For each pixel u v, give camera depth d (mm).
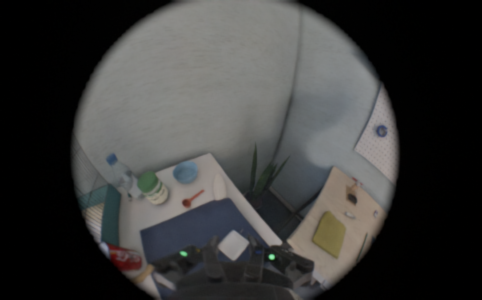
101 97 123
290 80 537
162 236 187
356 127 327
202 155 500
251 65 359
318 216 274
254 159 711
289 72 491
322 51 296
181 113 333
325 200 323
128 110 210
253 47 304
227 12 159
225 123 472
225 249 102
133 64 144
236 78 367
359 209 241
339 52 219
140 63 156
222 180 352
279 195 1080
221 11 150
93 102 107
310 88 489
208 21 167
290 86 570
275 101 575
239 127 536
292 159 822
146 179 224
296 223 854
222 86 359
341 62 246
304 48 370
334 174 438
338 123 421
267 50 338
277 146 927
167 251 159
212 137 475
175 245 177
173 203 278
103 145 188
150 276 91
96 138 159
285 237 752
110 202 172
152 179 228
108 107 156
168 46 172
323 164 583
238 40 260
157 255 142
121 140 235
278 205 1045
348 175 425
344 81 291
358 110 287
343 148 432
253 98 475
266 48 329
